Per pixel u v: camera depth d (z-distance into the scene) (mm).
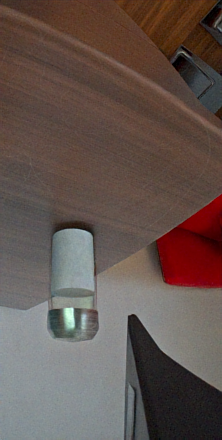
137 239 201
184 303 652
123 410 360
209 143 124
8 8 76
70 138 121
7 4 79
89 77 97
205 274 647
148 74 107
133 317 69
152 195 157
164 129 118
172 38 877
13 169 137
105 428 314
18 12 78
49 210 166
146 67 115
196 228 688
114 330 497
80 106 108
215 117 137
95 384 387
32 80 98
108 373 416
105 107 108
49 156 130
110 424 325
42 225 181
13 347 374
